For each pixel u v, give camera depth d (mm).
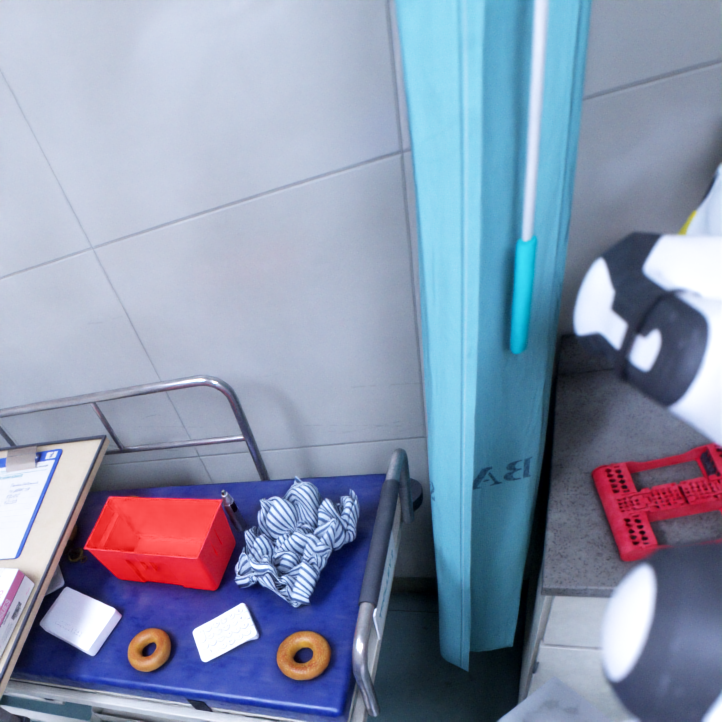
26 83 945
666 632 293
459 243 628
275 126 901
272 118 893
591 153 812
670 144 775
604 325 492
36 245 1211
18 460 1497
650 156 793
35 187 1100
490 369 802
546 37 505
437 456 917
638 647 310
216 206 1037
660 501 923
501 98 548
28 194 1116
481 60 492
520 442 904
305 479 1328
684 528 891
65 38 875
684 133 760
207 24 813
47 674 1400
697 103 730
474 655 1778
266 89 861
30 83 944
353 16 760
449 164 575
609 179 832
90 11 836
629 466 955
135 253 1163
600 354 535
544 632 1112
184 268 1162
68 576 1516
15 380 1598
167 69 874
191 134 945
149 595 1368
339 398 1335
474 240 615
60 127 992
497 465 946
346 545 1201
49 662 1407
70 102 953
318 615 1156
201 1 792
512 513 1025
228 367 1350
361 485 1253
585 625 1025
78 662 1367
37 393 1620
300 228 1028
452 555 1086
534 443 905
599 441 1015
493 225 645
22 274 1285
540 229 643
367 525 1202
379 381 1263
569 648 1101
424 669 1824
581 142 804
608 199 853
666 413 985
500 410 858
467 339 713
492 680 1723
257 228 1050
